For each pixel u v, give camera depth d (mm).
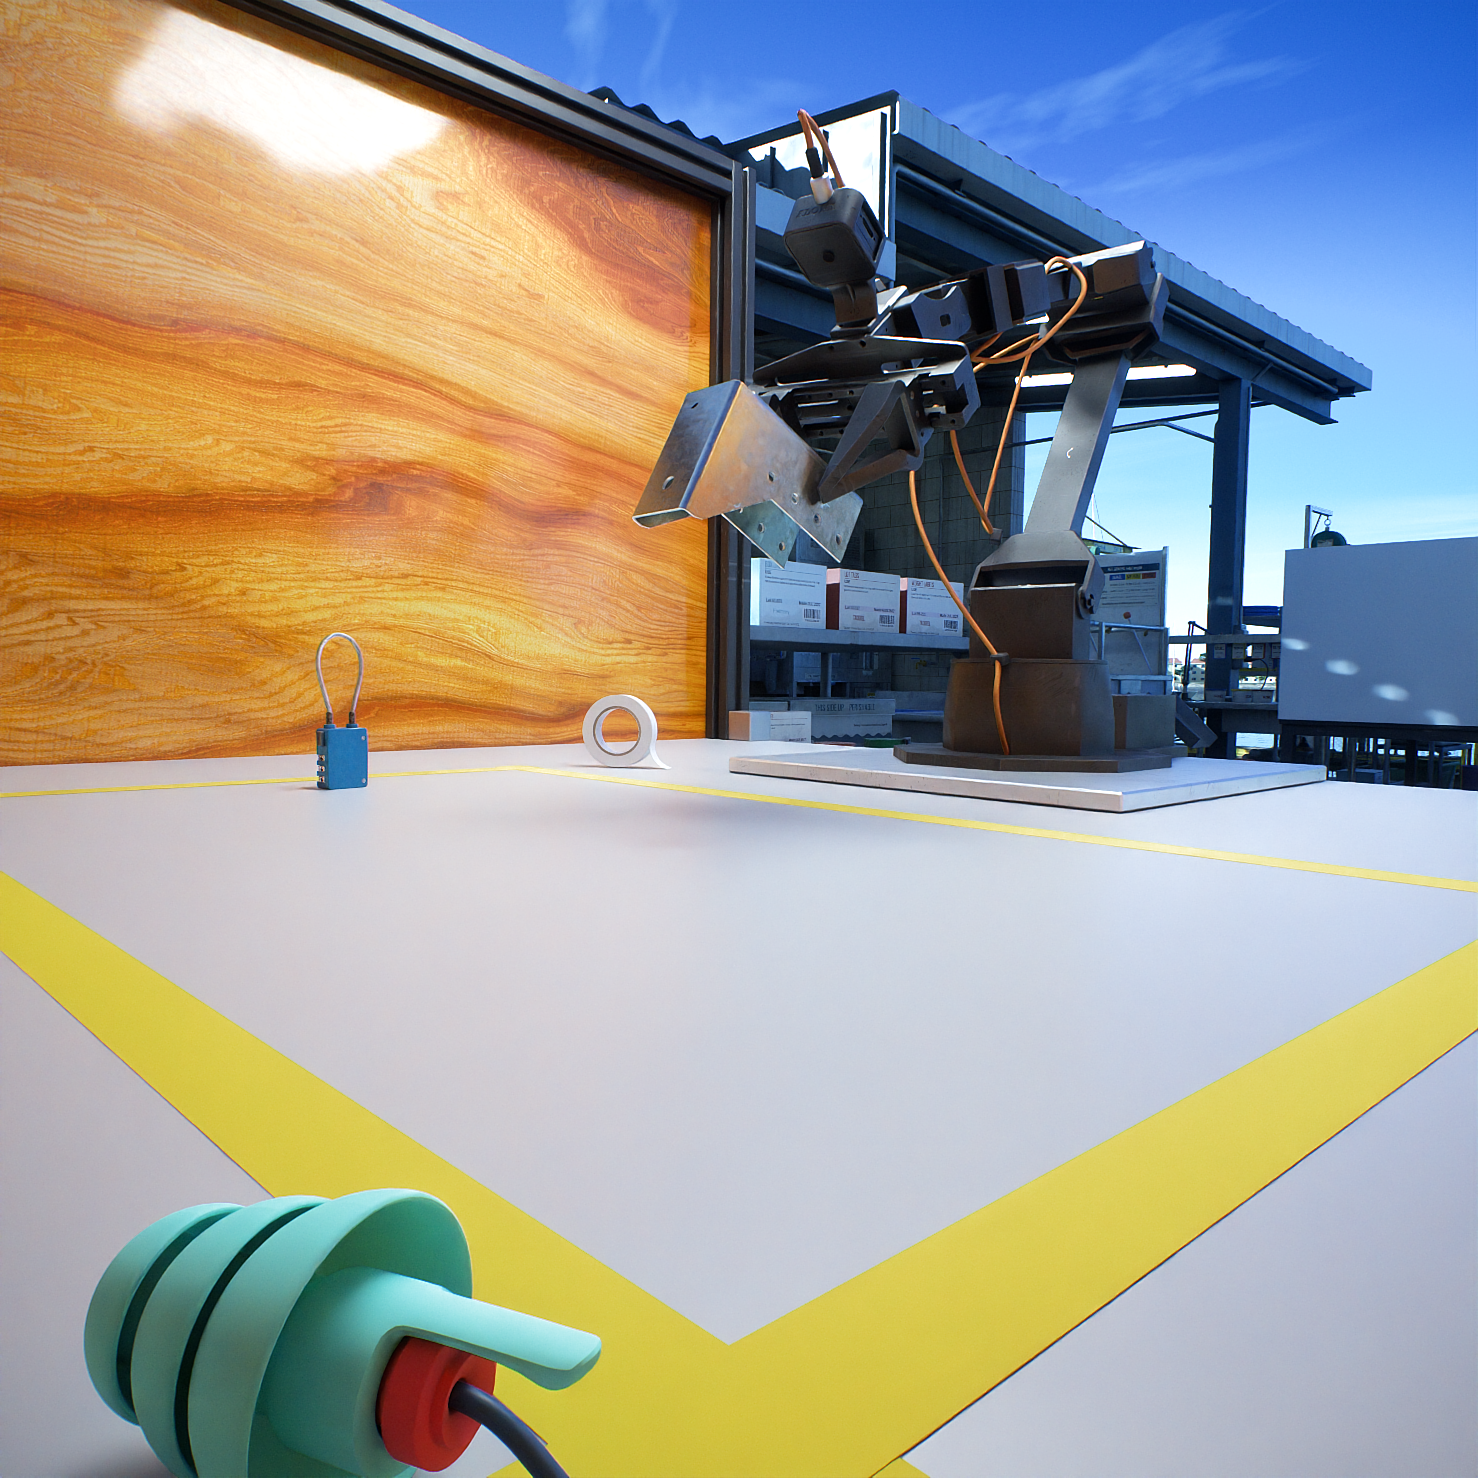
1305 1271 149
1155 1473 111
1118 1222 161
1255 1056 235
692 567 1363
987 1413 120
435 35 1053
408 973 291
